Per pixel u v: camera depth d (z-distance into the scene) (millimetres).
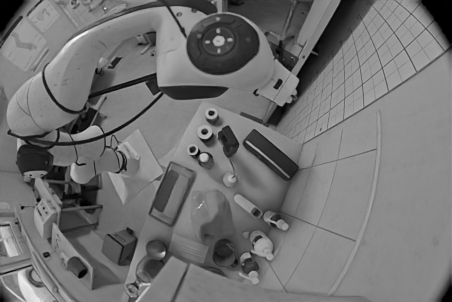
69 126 1671
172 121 1644
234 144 449
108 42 137
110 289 780
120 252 1101
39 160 150
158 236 616
